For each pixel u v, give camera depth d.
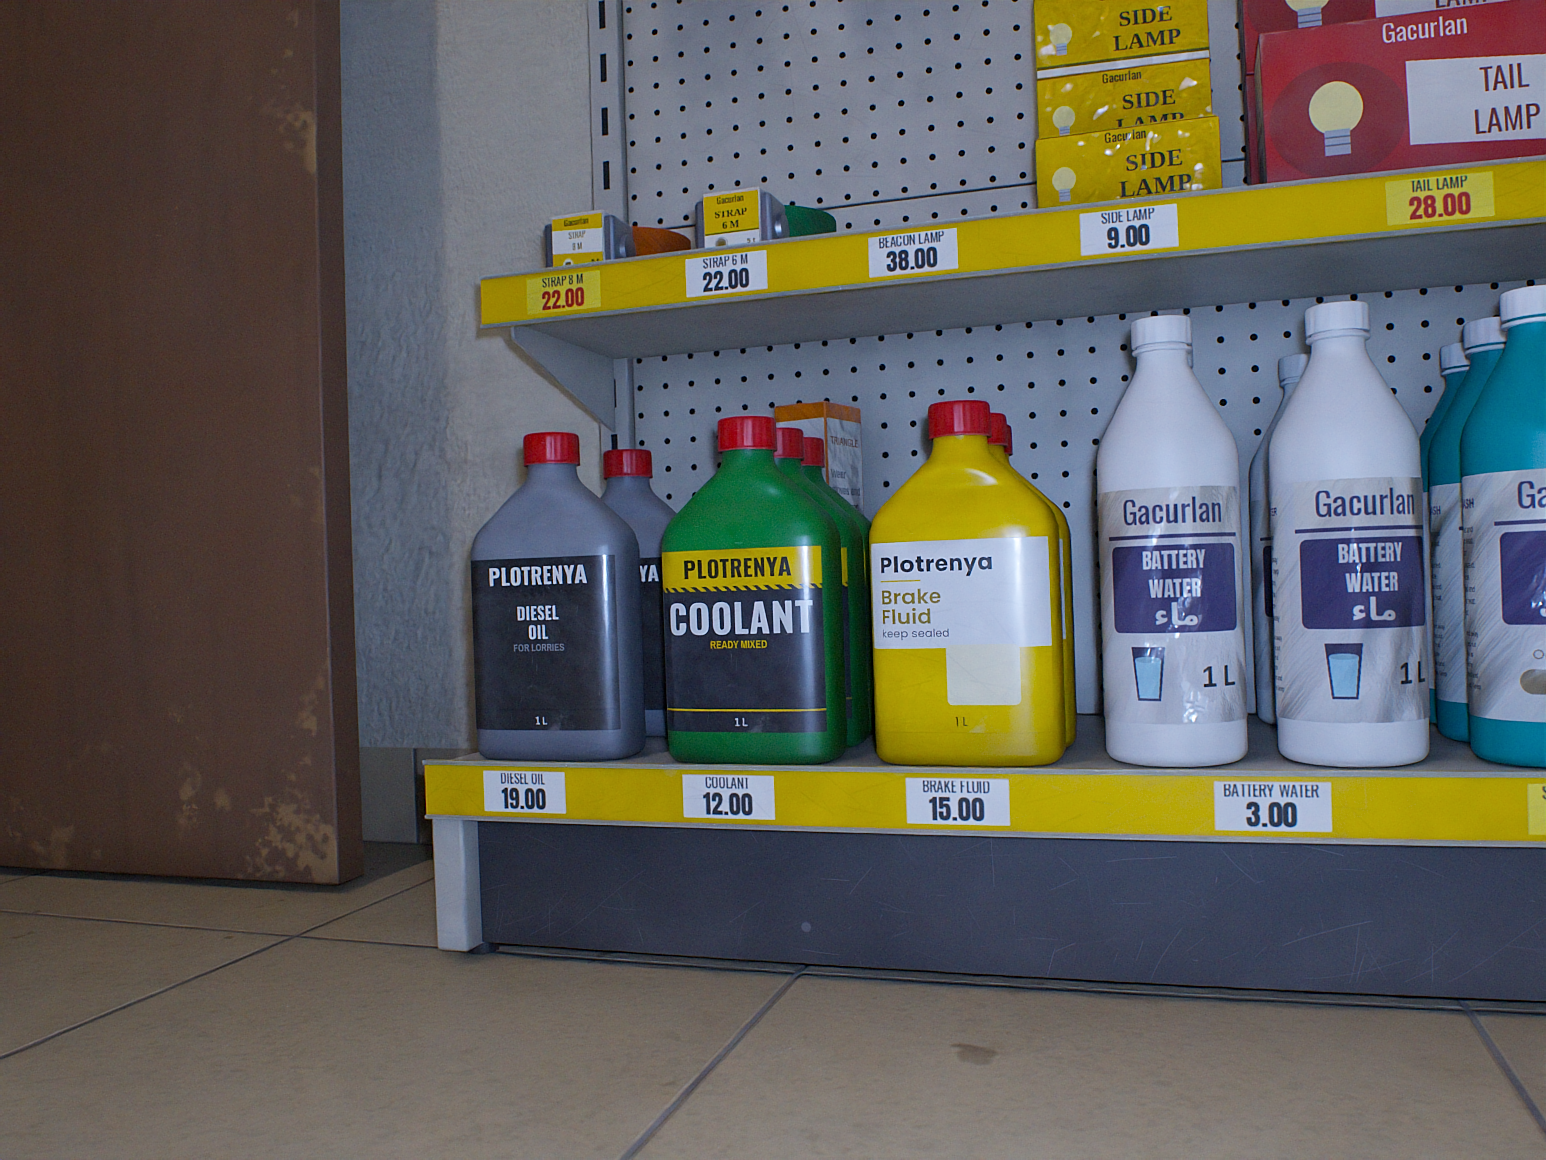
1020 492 0.756
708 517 0.808
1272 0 0.849
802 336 1.049
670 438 1.119
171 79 1.103
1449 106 0.754
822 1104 0.605
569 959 0.858
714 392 1.106
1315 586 0.702
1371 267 0.857
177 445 1.102
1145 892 0.729
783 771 0.766
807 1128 0.578
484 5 1.234
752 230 0.893
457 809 0.837
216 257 1.090
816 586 0.787
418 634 1.262
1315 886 0.700
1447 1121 0.553
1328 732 0.699
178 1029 0.733
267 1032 0.726
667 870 0.821
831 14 1.070
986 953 0.757
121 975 0.842
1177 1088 0.606
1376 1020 0.683
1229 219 0.773
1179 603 0.717
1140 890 0.729
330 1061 0.678
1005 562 0.749
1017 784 0.723
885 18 1.056
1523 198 0.722
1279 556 0.727
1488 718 0.689
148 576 1.112
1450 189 0.733
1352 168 0.772
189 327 1.098
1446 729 0.784
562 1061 0.671
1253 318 0.969
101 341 1.125
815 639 0.786
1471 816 0.650
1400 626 0.689
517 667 0.850
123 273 1.118
